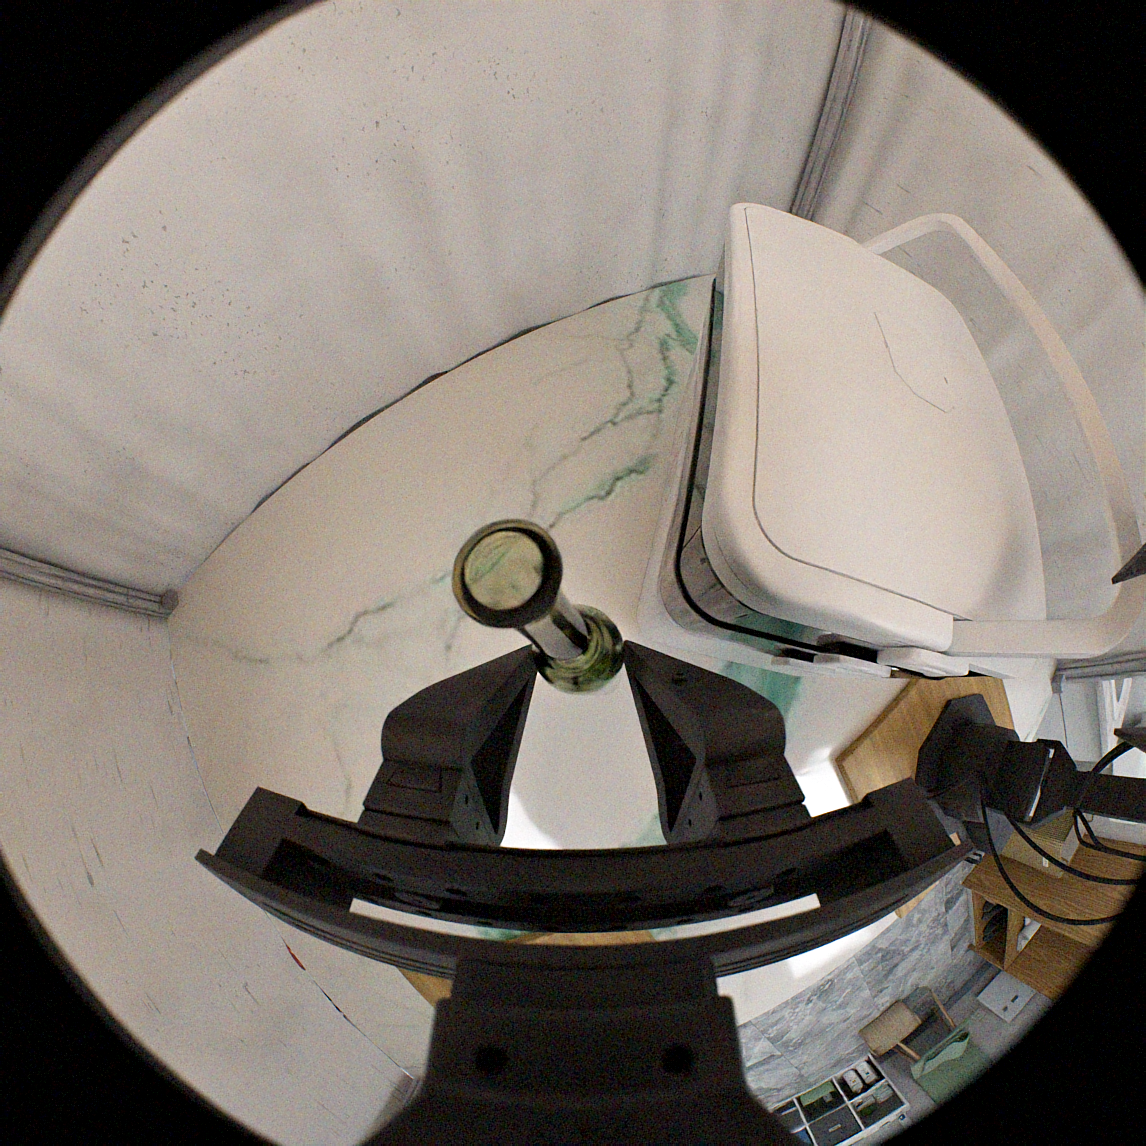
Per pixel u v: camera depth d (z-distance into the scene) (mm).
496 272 368
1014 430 275
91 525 222
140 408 202
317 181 154
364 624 397
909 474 104
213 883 257
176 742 349
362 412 462
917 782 276
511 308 438
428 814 56
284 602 414
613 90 160
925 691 307
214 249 144
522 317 465
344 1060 157
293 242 196
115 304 96
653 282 495
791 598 99
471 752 71
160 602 411
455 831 57
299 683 386
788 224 152
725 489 108
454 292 368
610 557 393
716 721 67
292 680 387
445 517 420
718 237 425
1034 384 198
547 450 430
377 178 183
